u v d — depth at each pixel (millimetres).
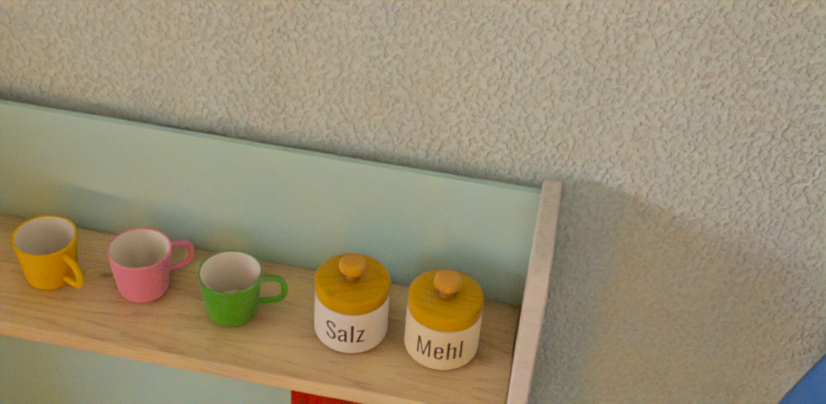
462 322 835
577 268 927
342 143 892
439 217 889
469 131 862
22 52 896
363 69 845
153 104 904
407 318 862
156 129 889
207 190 918
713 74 792
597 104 825
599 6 776
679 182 854
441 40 816
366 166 871
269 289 927
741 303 917
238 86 876
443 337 842
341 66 847
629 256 909
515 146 862
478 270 917
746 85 792
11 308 891
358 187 886
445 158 882
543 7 784
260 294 922
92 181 936
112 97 907
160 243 915
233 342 878
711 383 980
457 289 840
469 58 821
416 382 858
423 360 864
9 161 940
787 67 778
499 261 906
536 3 783
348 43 833
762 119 807
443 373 867
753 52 775
